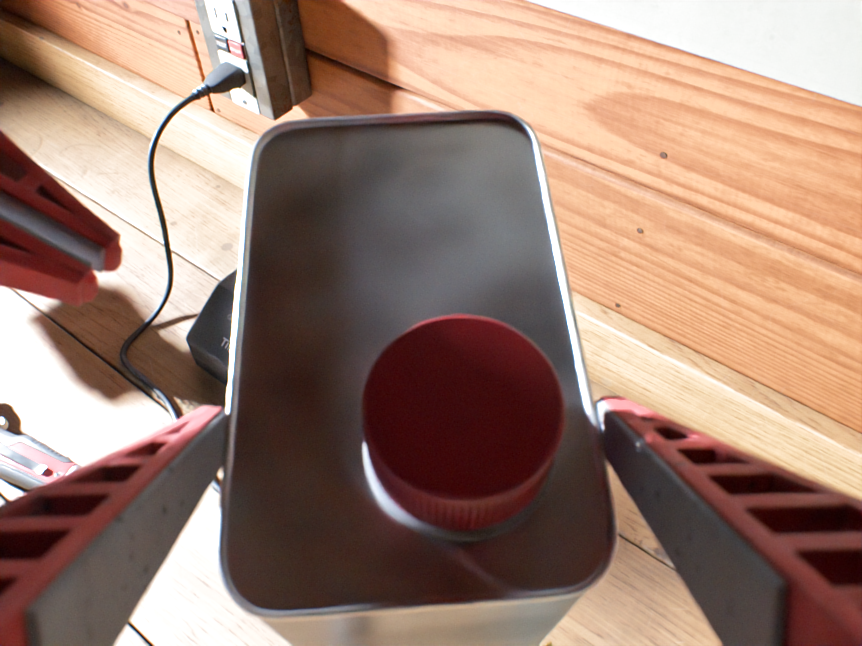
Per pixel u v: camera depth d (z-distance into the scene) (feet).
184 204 2.478
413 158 0.533
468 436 0.351
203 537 1.679
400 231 0.497
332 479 0.404
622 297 1.788
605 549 0.384
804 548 0.233
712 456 0.335
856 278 1.377
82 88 2.827
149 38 2.420
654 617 1.544
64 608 0.224
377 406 0.359
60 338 2.087
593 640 1.515
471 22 1.555
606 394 1.928
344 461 0.410
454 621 0.413
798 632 0.209
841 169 1.257
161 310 2.115
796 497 0.273
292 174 0.525
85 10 2.573
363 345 0.450
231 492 0.400
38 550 0.260
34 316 2.145
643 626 1.532
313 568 0.379
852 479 1.590
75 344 2.071
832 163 1.261
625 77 1.407
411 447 0.348
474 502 0.337
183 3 2.067
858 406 1.547
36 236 0.422
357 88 1.921
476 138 0.544
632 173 1.538
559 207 1.731
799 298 1.472
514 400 0.361
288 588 0.373
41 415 1.911
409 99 1.824
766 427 1.655
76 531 0.255
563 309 0.464
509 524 0.385
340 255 0.486
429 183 0.520
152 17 2.328
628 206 1.599
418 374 0.368
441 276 0.477
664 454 0.324
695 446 0.336
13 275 0.419
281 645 1.518
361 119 0.548
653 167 1.496
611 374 1.886
